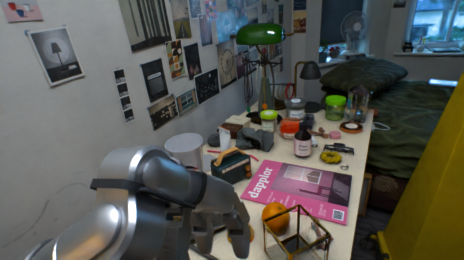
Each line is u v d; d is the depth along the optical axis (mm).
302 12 2217
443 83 2022
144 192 202
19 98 623
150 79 968
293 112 1189
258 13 1692
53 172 716
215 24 1287
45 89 669
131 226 188
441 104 1691
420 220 987
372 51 2593
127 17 846
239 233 339
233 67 1499
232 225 325
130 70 888
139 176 208
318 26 2292
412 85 2079
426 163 990
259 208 726
